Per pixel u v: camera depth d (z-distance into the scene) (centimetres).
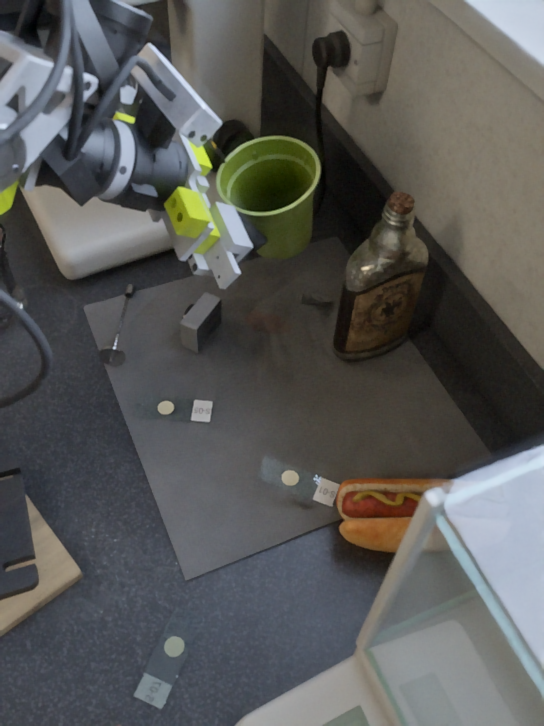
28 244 85.0
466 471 68.6
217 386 73.3
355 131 86.3
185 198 52.9
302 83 93.9
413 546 35.6
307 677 56.6
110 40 45.9
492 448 70.2
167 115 50.4
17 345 75.7
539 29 46.5
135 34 46.9
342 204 91.2
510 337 68.5
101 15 45.0
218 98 78.5
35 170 47.4
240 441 69.5
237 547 62.8
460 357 75.8
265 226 63.9
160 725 54.2
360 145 86.2
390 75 75.6
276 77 98.4
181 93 50.2
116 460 67.8
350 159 85.5
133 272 82.9
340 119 88.9
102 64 44.7
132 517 64.3
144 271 83.0
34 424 69.9
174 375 74.0
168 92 49.6
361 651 50.1
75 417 70.5
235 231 55.8
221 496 65.8
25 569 58.7
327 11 83.9
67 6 40.9
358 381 74.5
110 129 50.7
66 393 72.2
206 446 69.0
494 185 65.2
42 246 84.9
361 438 70.2
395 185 81.4
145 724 54.2
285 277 83.0
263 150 66.7
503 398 70.7
